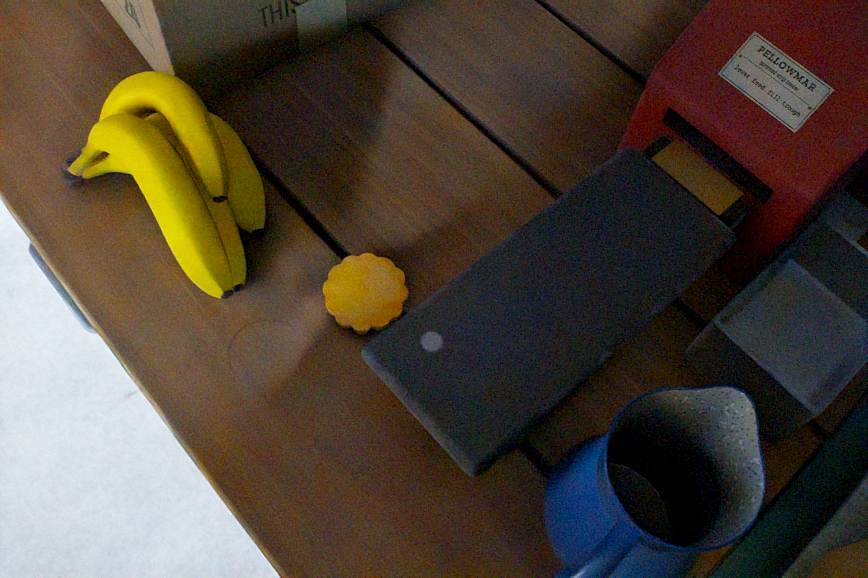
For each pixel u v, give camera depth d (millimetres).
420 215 594
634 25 709
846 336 560
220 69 617
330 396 521
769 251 538
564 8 714
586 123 649
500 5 710
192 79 605
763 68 489
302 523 480
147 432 1303
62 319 1391
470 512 490
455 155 624
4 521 1218
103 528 1224
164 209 501
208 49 593
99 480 1259
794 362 548
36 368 1343
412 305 557
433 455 506
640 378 541
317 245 576
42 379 1334
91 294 545
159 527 1230
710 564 483
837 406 540
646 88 538
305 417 513
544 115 650
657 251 497
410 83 657
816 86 475
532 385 448
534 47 687
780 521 658
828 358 551
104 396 1328
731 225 517
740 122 500
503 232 592
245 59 626
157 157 506
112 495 1249
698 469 430
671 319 565
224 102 635
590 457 408
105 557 1203
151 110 545
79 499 1242
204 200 515
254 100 638
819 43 477
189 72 598
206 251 499
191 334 536
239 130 622
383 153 620
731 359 506
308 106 638
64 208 578
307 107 638
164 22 546
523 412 440
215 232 507
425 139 630
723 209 516
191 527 1234
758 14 493
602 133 645
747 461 372
